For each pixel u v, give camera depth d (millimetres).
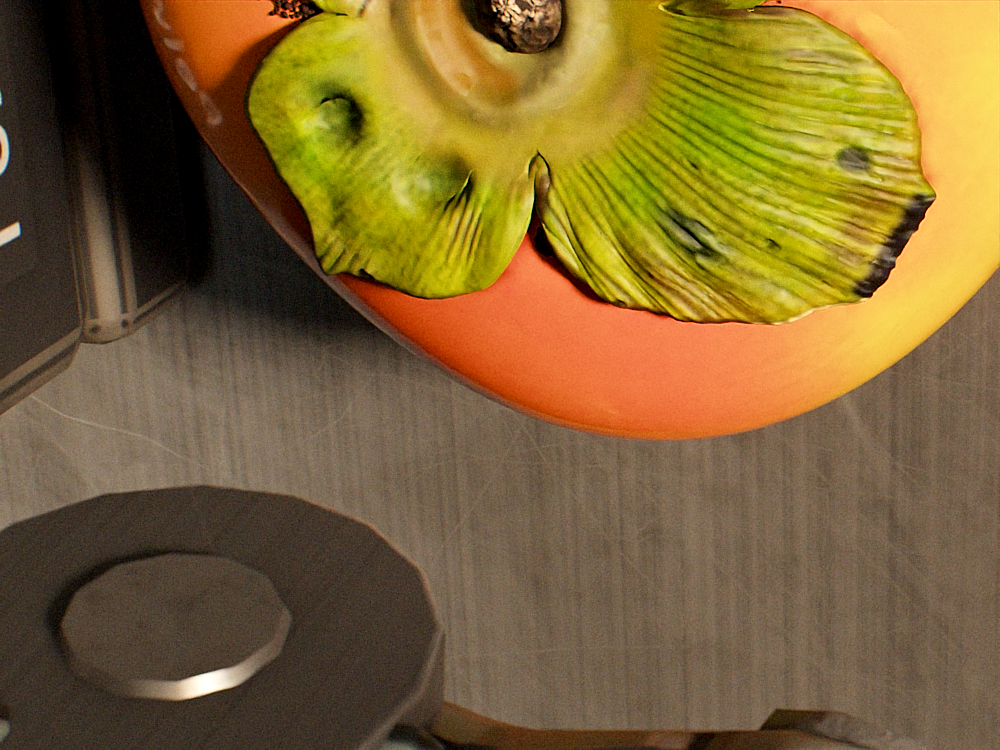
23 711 66
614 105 156
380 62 156
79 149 200
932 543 225
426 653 71
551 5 153
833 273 159
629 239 156
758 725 236
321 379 229
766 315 159
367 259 162
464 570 235
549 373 168
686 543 229
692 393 169
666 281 157
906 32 153
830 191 155
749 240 156
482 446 229
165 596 71
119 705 66
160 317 230
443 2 156
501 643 238
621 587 233
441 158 158
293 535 75
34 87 189
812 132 152
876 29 152
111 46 201
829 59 150
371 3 155
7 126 184
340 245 162
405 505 233
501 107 156
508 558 234
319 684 68
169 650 68
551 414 174
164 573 71
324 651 70
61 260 195
